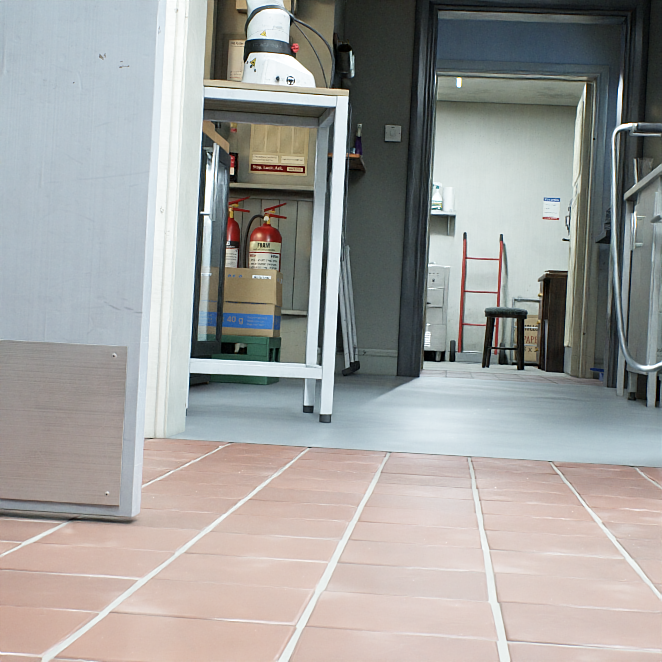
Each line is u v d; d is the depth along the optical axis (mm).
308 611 1167
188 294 2961
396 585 1304
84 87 1605
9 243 1612
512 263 13030
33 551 1381
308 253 7172
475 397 5489
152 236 1628
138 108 1600
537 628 1136
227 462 2385
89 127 1605
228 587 1243
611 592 1319
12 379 1609
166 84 2789
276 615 1133
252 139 7206
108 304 1602
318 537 1577
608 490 2245
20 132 1611
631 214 5805
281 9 3652
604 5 7666
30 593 1177
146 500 1821
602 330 9453
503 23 9516
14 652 967
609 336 7677
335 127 3513
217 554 1428
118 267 1601
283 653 1012
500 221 13040
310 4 7188
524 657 1035
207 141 4895
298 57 7192
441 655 1024
